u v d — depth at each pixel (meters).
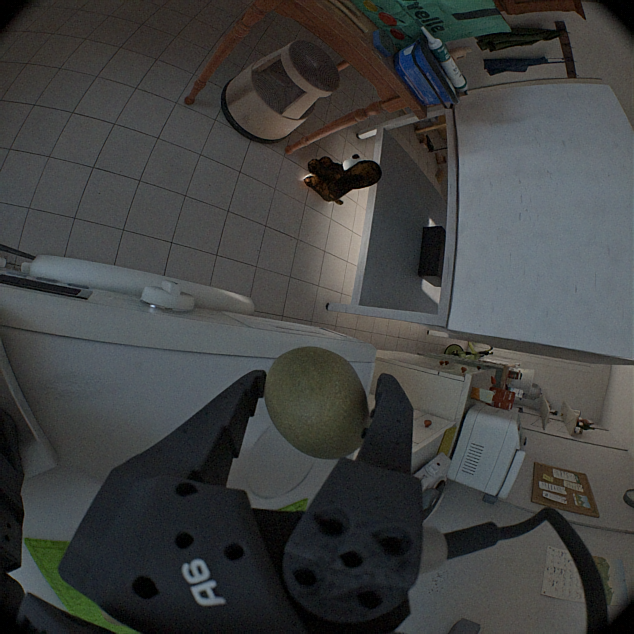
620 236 0.469
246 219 1.123
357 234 1.650
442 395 0.984
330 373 0.090
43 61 0.291
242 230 1.118
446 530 0.705
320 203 1.407
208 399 0.230
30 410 0.115
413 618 0.330
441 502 0.901
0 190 0.391
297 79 0.718
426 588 0.435
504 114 0.797
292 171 1.250
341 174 1.250
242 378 0.097
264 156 1.128
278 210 1.230
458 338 2.321
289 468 0.312
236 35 0.476
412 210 1.668
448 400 0.961
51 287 0.157
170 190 0.873
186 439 0.064
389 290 1.546
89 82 0.499
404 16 0.393
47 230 0.573
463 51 1.114
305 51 0.691
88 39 0.386
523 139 0.744
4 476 0.061
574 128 0.546
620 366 1.744
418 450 0.628
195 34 0.708
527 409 2.824
